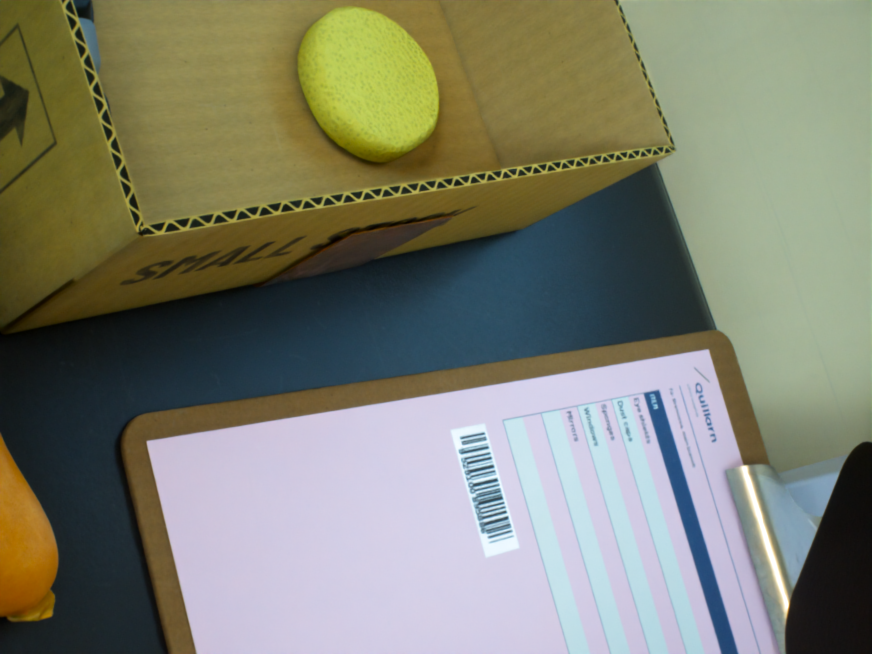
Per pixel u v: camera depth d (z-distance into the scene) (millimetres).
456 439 493
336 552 441
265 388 448
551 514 513
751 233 773
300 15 507
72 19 338
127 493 402
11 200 371
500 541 491
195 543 408
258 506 427
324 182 489
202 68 468
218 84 470
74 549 385
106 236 340
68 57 339
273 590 421
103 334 414
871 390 733
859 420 741
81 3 428
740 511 586
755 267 774
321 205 374
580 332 563
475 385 509
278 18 499
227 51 478
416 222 440
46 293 366
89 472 396
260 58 487
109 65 442
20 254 372
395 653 444
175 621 396
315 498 443
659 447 568
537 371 534
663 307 607
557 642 494
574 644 499
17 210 369
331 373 469
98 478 397
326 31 489
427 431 485
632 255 604
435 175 529
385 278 500
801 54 734
